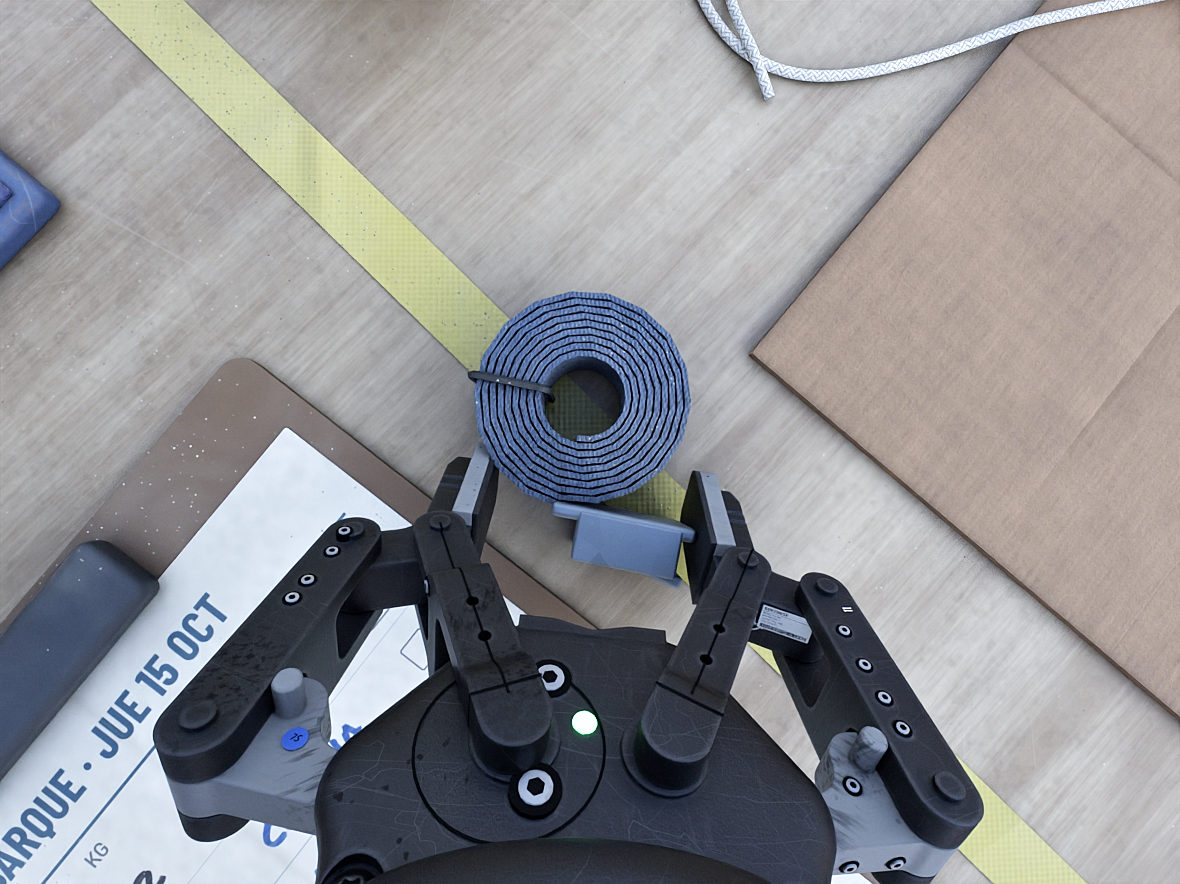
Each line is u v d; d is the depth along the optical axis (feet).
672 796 0.316
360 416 0.660
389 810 0.291
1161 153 0.714
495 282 0.676
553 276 0.680
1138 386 0.695
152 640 0.624
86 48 0.667
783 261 0.695
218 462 0.639
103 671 0.620
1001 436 0.683
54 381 0.645
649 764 0.317
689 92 0.701
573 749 0.333
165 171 0.664
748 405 0.683
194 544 0.632
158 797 0.615
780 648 0.491
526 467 0.569
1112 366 0.695
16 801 0.608
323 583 0.403
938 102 0.717
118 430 0.645
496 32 0.693
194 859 0.614
